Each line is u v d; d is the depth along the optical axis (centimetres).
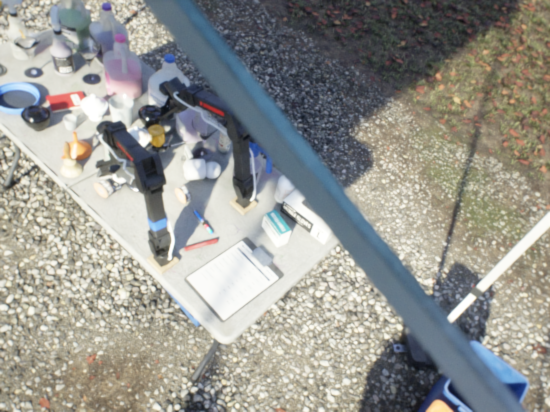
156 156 166.6
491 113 419.1
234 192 223.0
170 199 214.7
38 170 306.3
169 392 239.5
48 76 247.2
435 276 306.8
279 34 435.9
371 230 28.1
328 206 28.5
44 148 220.0
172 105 208.8
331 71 415.5
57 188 299.9
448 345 27.7
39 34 264.5
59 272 267.3
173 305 267.1
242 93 28.6
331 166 349.8
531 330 295.3
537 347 289.2
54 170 213.8
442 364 28.9
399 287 28.0
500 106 426.3
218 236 207.3
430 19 497.3
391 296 28.8
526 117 419.9
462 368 27.9
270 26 439.5
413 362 264.4
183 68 385.7
